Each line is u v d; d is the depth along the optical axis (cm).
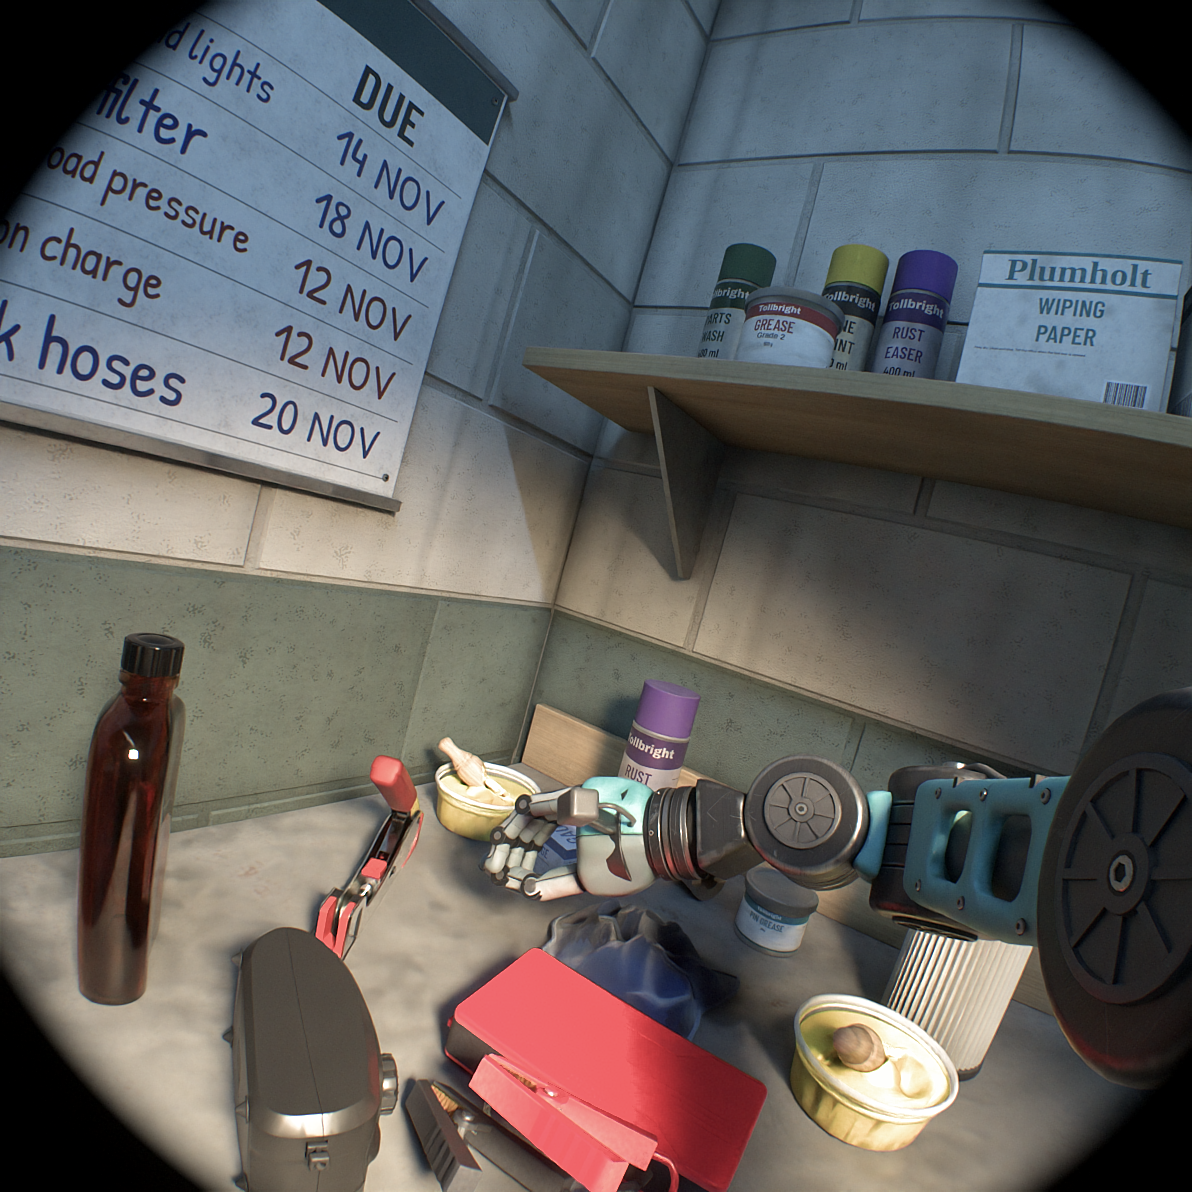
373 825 61.8
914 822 32.2
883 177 72.8
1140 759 14.4
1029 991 56.8
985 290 53.9
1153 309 45.8
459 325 65.6
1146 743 14.7
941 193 69.2
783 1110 38.3
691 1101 33.2
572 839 59.9
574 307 79.6
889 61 73.0
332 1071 24.9
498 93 58.9
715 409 64.6
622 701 85.4
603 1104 31.6
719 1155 29.9
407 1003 39.8
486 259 66.0
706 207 85.1
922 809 31.7
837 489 73.3
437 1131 26.9
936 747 65.8
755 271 71.5
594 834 40.5
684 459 71.7
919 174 70.6
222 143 40.6
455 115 55.8
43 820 42.9
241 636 54.4
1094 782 16.0
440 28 51.4
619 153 78.3
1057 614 60.9
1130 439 40.0
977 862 24.4
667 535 84.0
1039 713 61.0
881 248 72.5
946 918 30.0
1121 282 47.4
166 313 41.4
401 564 67.6
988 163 66.6
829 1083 36.6
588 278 80.3
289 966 30.4
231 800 57.4
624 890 40.5
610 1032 37.0
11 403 34.5
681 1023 43.1
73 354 37.1
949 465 60.6
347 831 59.2
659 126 83.4
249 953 30.5
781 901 56.9
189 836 50.0
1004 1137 37.9
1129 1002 11.9
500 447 75.3
